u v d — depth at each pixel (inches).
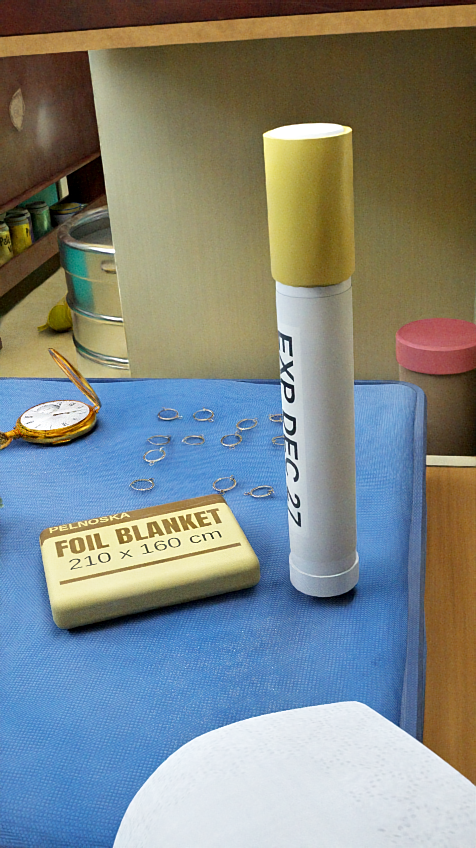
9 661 14.70
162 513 17.12
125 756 12.89
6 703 13.82
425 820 6.60
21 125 84.93
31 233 95.51
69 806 12.14
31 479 20.18
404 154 37.46
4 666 14.61
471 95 35.99
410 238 38.94
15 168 83.92
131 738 13.16
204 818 6.78
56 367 79.18
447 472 24.97
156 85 38.04
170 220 40.51
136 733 13.24
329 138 12.21
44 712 13.61
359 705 8.57
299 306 13.27
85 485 19.74
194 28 22.74
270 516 18.23
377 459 19.99
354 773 7.16
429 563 21.27
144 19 22.86
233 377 43.34
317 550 15.05
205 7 22.48
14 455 21.21
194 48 37.11
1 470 20.65
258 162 38.69
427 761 7.36
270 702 13.67
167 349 43.32
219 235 40.41
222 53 37.00
